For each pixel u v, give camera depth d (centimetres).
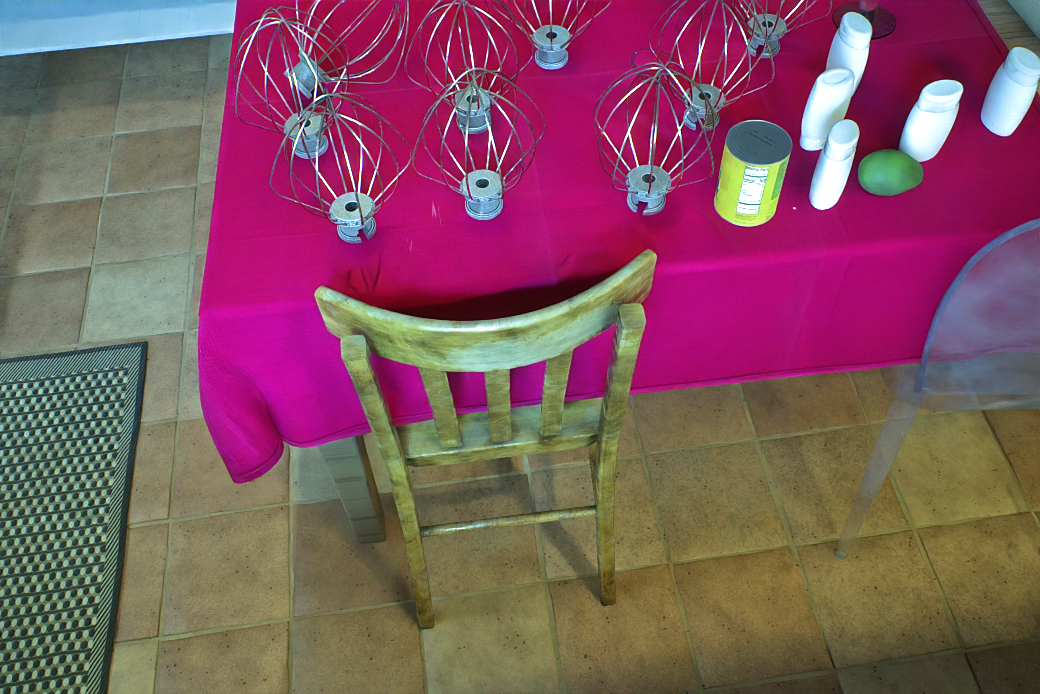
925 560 170.6
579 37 140.4
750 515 176.4
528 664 161.4
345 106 132.8
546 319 101.5
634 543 173.7
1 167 238.1
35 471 185.8
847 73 117.8
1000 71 121.3
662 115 129.7
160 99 252.0
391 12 136.4
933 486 178.8
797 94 131.4
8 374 199.7
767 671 159.5
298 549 175.0
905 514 176.0
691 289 116.8
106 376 198.7
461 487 181.6
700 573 170.0
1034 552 170.4
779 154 109.9
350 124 130.5
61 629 166.9
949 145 124.6
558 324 103.4
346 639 164.9
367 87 135.1
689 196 120.4
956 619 163.8
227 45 264.8
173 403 194.9
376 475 183.6
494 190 116.4
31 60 263.5
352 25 143.8
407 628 165.7
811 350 130.0
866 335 128.5
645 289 111.5
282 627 166.4
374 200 116.0
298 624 166.7
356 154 126.9
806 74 133.9
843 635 162.7
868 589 167.4
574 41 139.9
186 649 164.6
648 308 118.6
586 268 113.8
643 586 168.9
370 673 161.3
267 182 124.2
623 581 169.5
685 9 143.6
